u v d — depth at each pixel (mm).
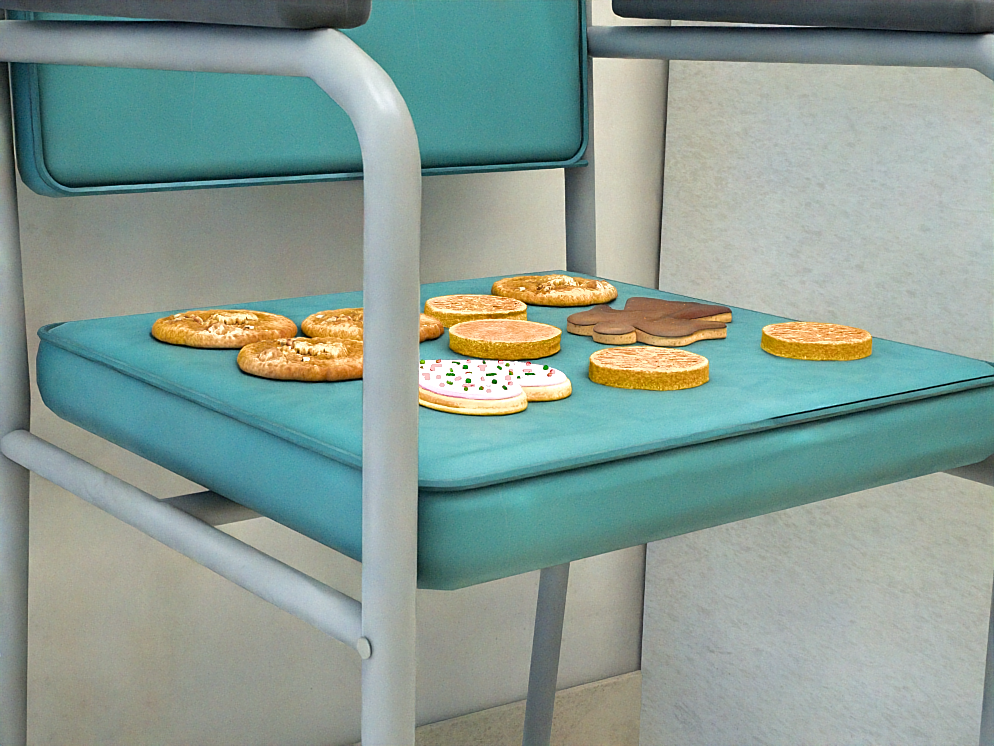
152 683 1315
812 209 1354
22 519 1079
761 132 1392
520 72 1248
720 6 1164
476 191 1397
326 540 824
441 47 1202
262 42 762
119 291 1238
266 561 831
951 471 1077
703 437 851
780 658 1437
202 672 1338
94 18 1039
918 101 1254
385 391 723
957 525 1264
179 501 925
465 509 763
